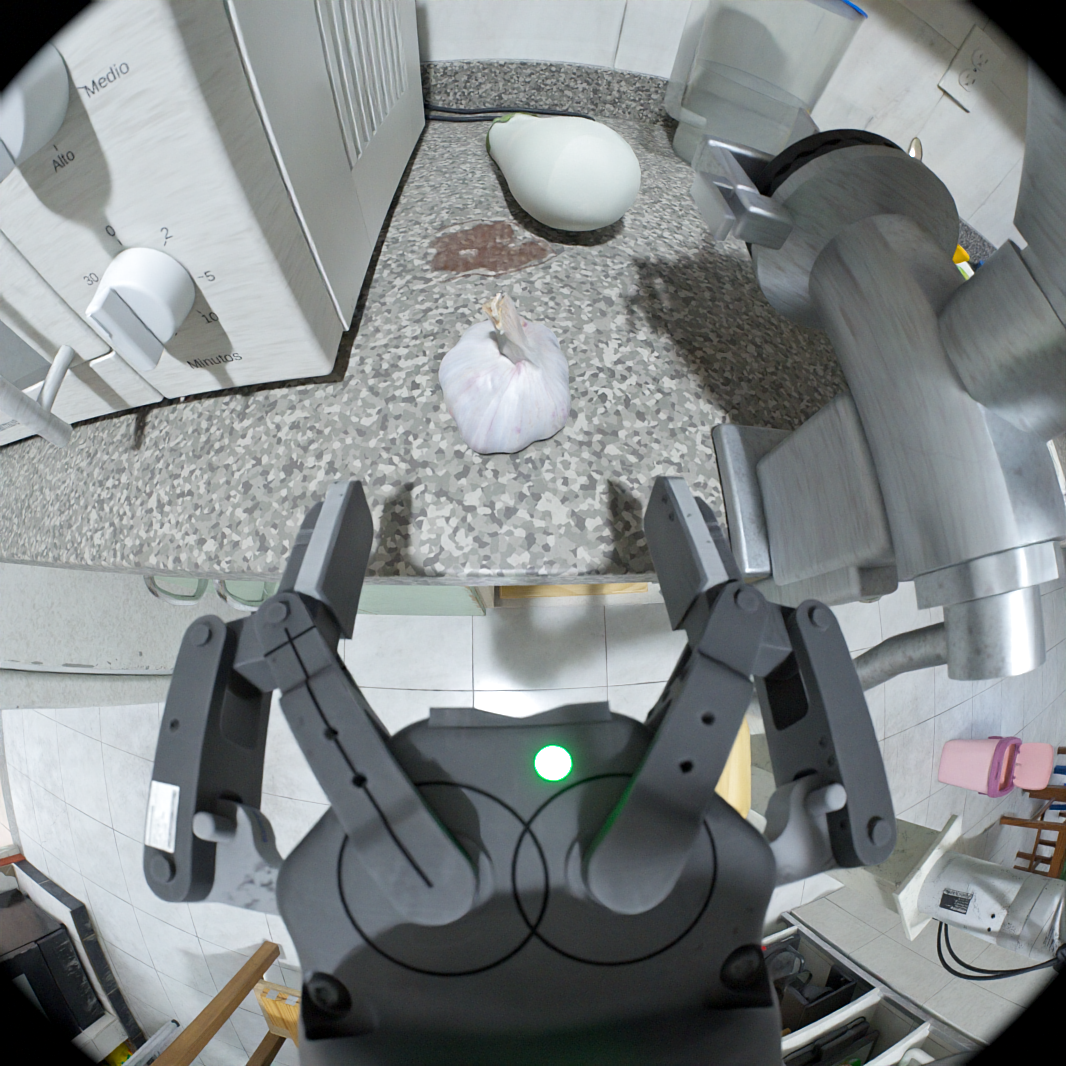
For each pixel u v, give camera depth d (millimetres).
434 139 269
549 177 170
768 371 210
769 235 98
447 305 206
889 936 497
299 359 158
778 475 159
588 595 943
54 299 79
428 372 194
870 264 81
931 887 229
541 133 161
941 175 248
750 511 173
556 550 174
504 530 175
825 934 632
